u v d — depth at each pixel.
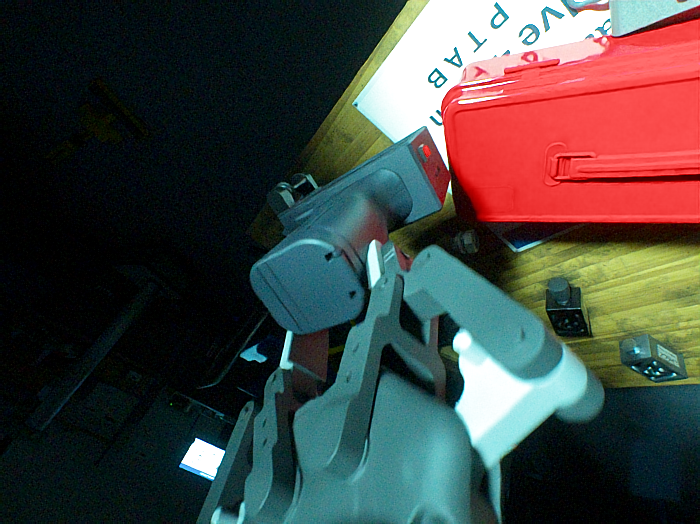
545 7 0.279
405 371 0.112
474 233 0.486
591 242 0.439
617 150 0.264
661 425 2.415
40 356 2.938
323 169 0.502
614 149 0.264
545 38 0.294
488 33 0.305
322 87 1.332
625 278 0.464
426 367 0.108
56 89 1.888
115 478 3.191
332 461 0.075
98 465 3.159
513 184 0.317
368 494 0.072
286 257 0.143
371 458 0.077
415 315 0.122
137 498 3.228
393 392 0.085
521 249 0.486
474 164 0.315
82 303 3.498
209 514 0.116
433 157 0.269
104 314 3.567
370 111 0.403
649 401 2.233
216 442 3.691
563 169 0.289
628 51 0.246
